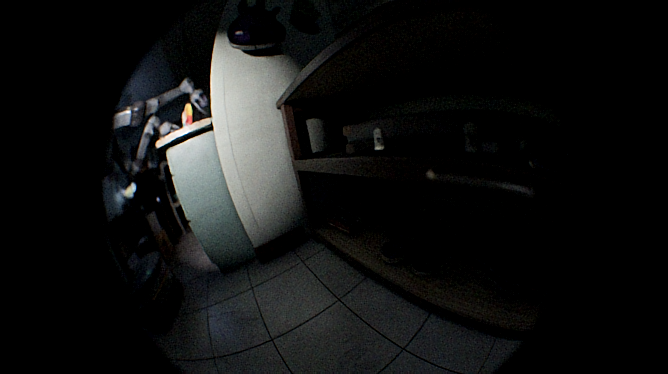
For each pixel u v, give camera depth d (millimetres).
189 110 427
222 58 361
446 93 440
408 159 244
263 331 331
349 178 1014
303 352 268
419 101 591
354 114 948
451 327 230
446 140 230
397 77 450
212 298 434
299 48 594
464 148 205
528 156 83
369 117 881
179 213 1344
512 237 269
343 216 698
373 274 484
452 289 292
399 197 863
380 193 943
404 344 247
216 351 175
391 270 447
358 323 360
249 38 324
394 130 317
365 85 545
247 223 641
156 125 281
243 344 256
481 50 112
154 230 567
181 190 442
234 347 229
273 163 684
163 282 261
